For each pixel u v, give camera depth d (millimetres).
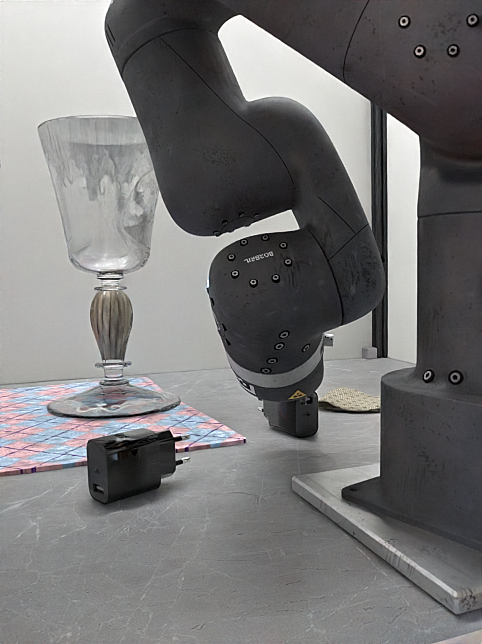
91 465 426
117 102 901
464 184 340
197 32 434
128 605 290
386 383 374
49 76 866
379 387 808
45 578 316
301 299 405
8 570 325
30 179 868
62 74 872
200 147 417
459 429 323
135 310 934
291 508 407
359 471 444
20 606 289
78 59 878
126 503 420
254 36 965
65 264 894
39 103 864
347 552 341
